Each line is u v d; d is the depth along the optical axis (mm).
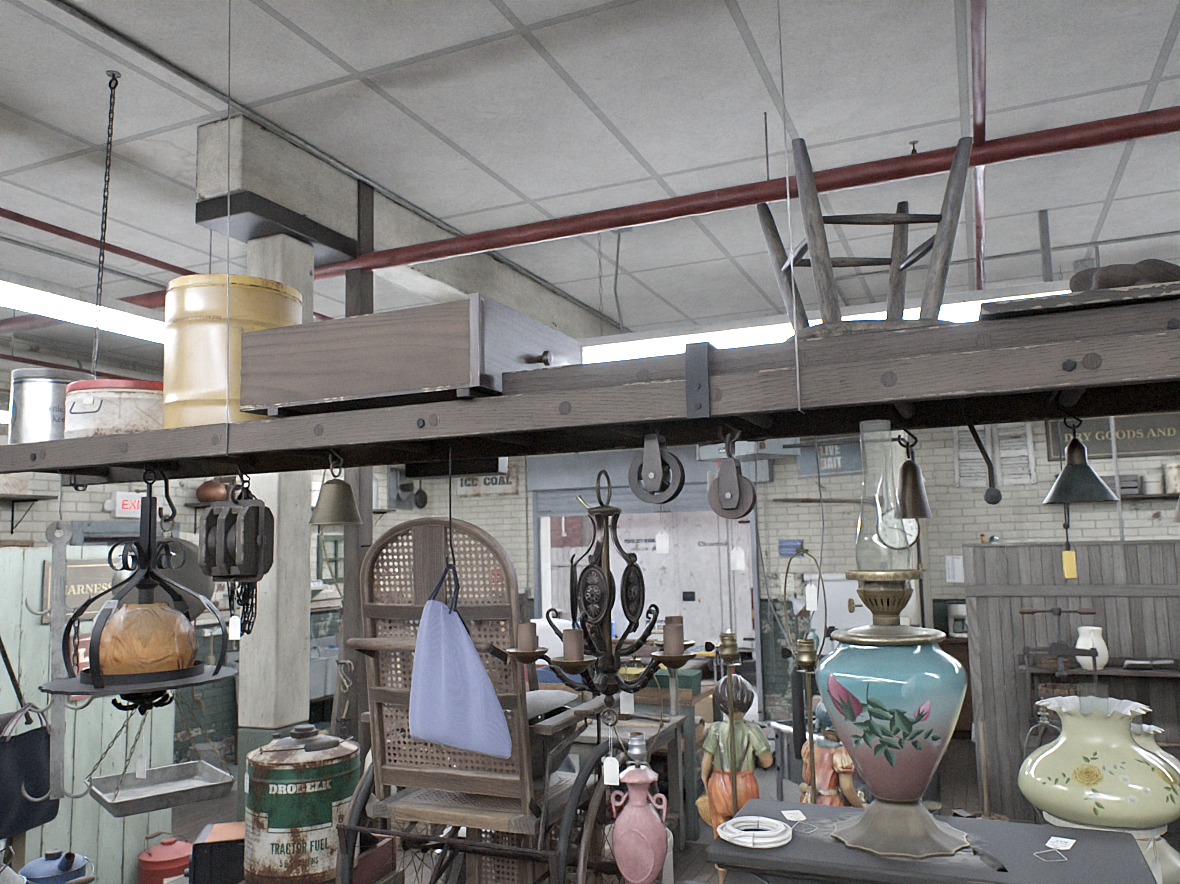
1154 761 1461
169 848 4627
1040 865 1164
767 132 3428
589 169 3728
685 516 10997
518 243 3443
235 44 2747
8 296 3069
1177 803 1412
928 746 1230
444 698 1687
